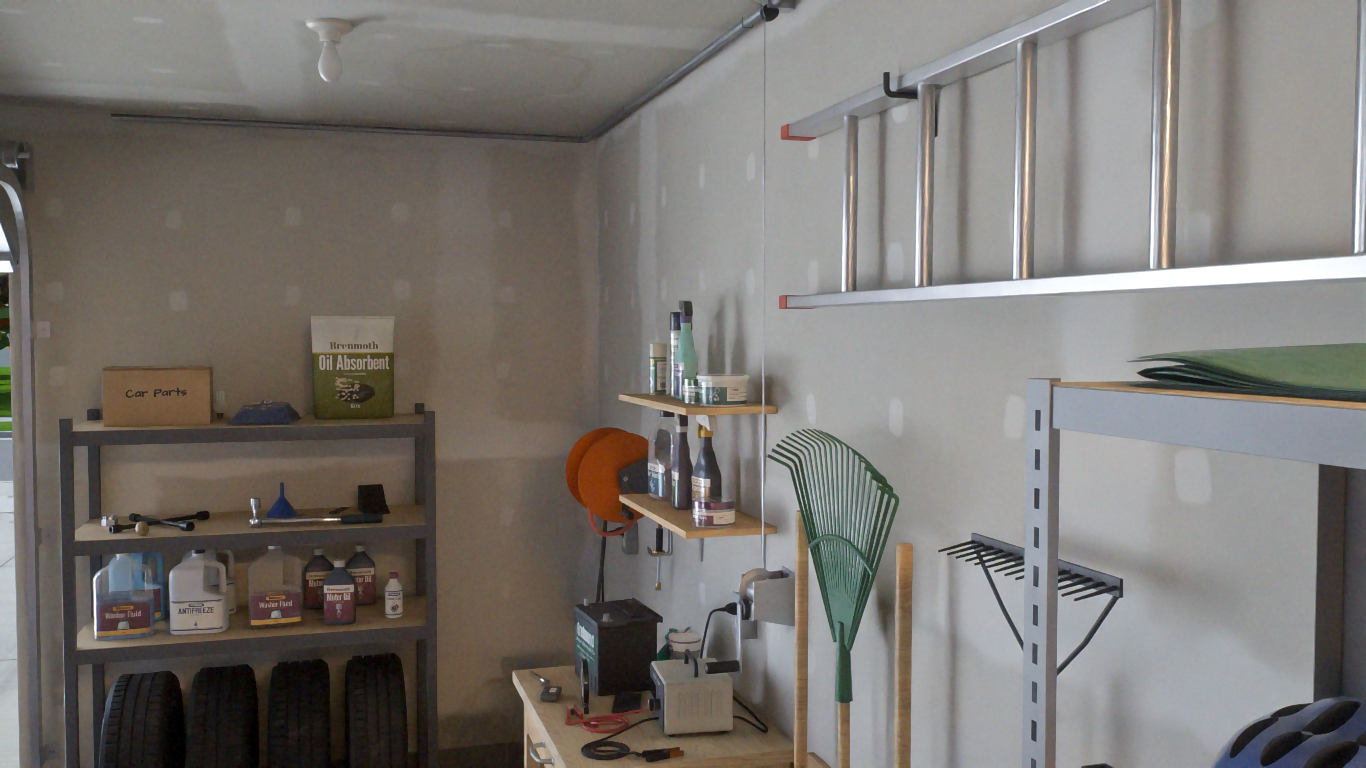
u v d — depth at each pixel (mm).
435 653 4122
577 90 3815
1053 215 1769
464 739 4685
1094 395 1037
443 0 2776
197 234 4323
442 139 4570
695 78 3457
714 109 3294
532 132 4621
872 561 2182
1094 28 1670
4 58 3369
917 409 2183
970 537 2008
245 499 4407
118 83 3710
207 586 4028
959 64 1874
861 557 2218
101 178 4222
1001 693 1921
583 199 4744
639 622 3137
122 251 4251
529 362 4705
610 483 3655
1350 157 1257
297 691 4006
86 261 4217
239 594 4414
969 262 2001
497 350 4665
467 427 4641
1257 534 1388
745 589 2793
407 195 4540
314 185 4437
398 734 3988
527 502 4724
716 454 3310
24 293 4078
